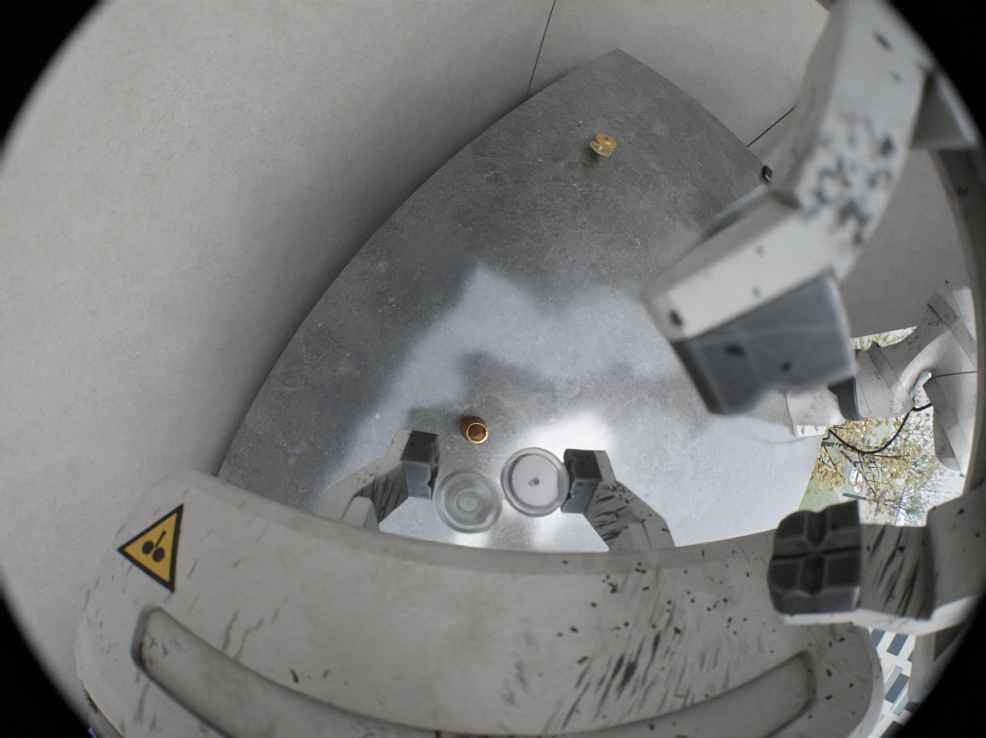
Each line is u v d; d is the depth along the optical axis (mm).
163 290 240
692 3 238
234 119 191
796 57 188
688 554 55
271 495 280
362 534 56
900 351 170
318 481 290
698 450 351
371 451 301
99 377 172
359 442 300
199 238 258
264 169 288
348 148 404
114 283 158
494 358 325
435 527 302
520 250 340
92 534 159
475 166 343
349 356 306
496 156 348
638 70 421
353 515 66
